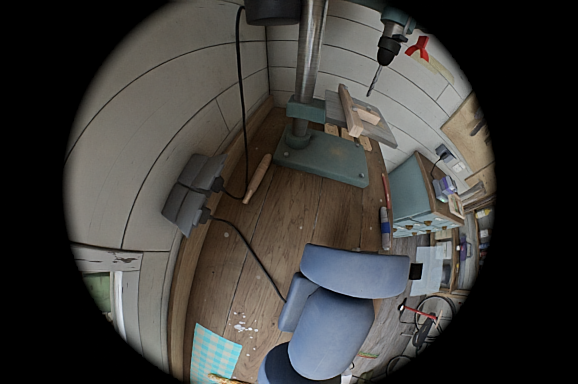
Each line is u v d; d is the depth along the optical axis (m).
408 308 0.434
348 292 0.073
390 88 0.242
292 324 0.146
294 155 0.341
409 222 0.440
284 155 0.339
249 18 0.059
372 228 0.278
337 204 0.314
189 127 0.171
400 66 0.142
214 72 0.157
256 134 0.436
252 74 0.285
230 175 0.351
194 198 0.146
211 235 0.278
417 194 0.377
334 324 0.072
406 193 0.464
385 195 0.319
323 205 0.314
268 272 0.242
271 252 0.264
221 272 0.237
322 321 0.083
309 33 0.083
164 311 0.105
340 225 0.289
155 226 0.136
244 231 0.286
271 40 0.231
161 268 0.138
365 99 0.345
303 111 0.231
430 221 0.324
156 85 0.072
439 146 0.261
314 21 0.061
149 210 0.123
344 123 0.175
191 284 0.209
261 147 0.404
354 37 0.141
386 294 0.055
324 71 0.310
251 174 0.357
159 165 0.132
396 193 0.555
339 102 0.208
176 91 0.109
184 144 0.174
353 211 0.304
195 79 0.129
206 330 0.145
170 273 0.161
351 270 0.084
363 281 0.071
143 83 0.052
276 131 0.442
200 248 0.255
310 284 0.188
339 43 0.185
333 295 0.110
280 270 0.245
